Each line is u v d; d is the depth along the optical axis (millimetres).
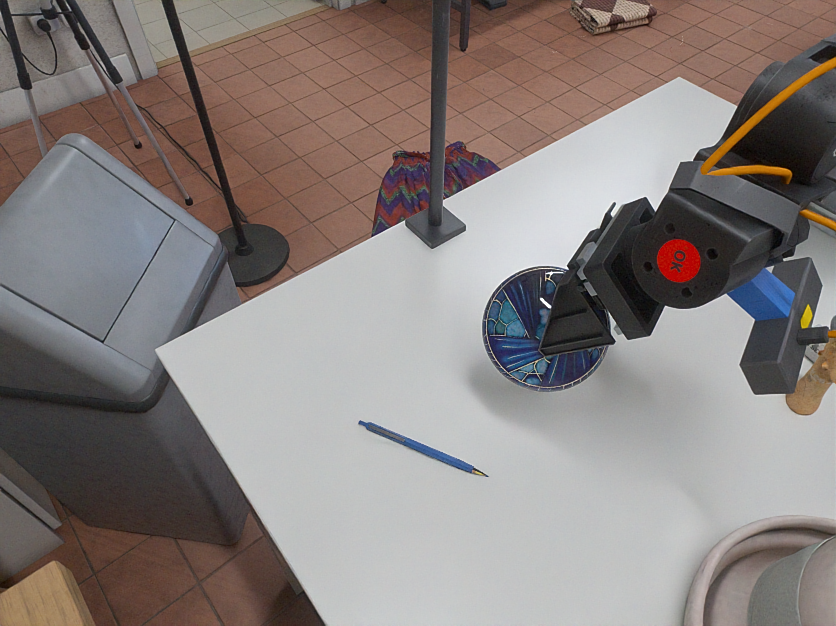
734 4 3103
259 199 2184
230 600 1356
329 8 3072
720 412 671
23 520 1305
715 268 363
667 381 696
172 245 1047
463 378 697
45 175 929
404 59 2781
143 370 935
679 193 371
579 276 477
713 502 608
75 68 2479
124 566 1401
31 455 1158
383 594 554
